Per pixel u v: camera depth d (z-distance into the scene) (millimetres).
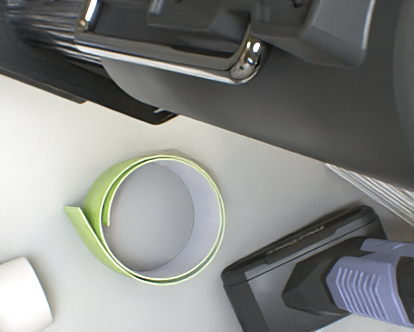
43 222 458
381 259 420
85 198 464
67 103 461
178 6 96
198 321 489
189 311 487
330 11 70
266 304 475
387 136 73
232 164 494
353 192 522
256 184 500
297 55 79
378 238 480
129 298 475
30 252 456
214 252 449
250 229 499
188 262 459
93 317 468
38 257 457
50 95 457
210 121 115
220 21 84
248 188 498
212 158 490
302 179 510
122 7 123
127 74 129
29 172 454
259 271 473
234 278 475
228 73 84
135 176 474
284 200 506
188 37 97
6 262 433
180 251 484
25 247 455
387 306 404
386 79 70
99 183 453
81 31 126
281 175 505
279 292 475
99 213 428
